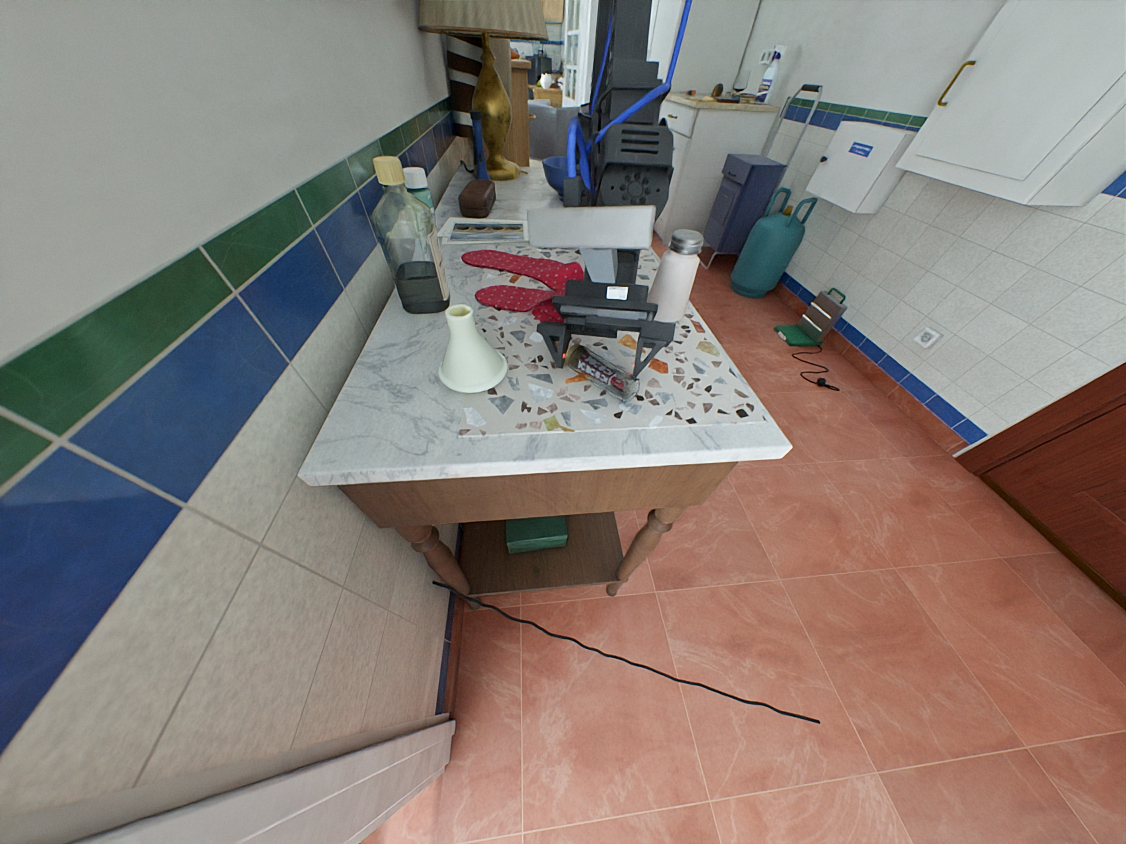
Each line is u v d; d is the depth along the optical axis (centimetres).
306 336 31.4
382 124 51.2
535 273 52.1
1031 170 95.0
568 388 34.9
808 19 191.1
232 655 22.5
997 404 120.1
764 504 114.4
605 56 44.9
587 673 80.5
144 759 17.3
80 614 15.1
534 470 29.7
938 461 131.1
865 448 133.9
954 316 131.2
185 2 21.3
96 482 15.9
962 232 127.7
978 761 73.2
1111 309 95.9
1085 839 66.3
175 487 19.4
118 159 17.4
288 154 30.2
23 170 14.0
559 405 33.1
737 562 100.4
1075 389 102.9
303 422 30.5
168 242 19.7
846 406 150.5
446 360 32.3
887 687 81.4
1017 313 114.3
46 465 14.3
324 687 31.9
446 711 69.3
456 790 66.8
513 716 74.7
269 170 27.8
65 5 15.6
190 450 20.3
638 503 42.4
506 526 78.2
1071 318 103.0
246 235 25.1
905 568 101.6
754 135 222.9
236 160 24.6
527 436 30.5
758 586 96.0
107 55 17.1
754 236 196.8
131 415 17.4
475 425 30.8
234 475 23.2
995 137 102.0
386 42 54.1
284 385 28.3
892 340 153.8
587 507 41.8
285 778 24.9
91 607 15.5
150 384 18.3
